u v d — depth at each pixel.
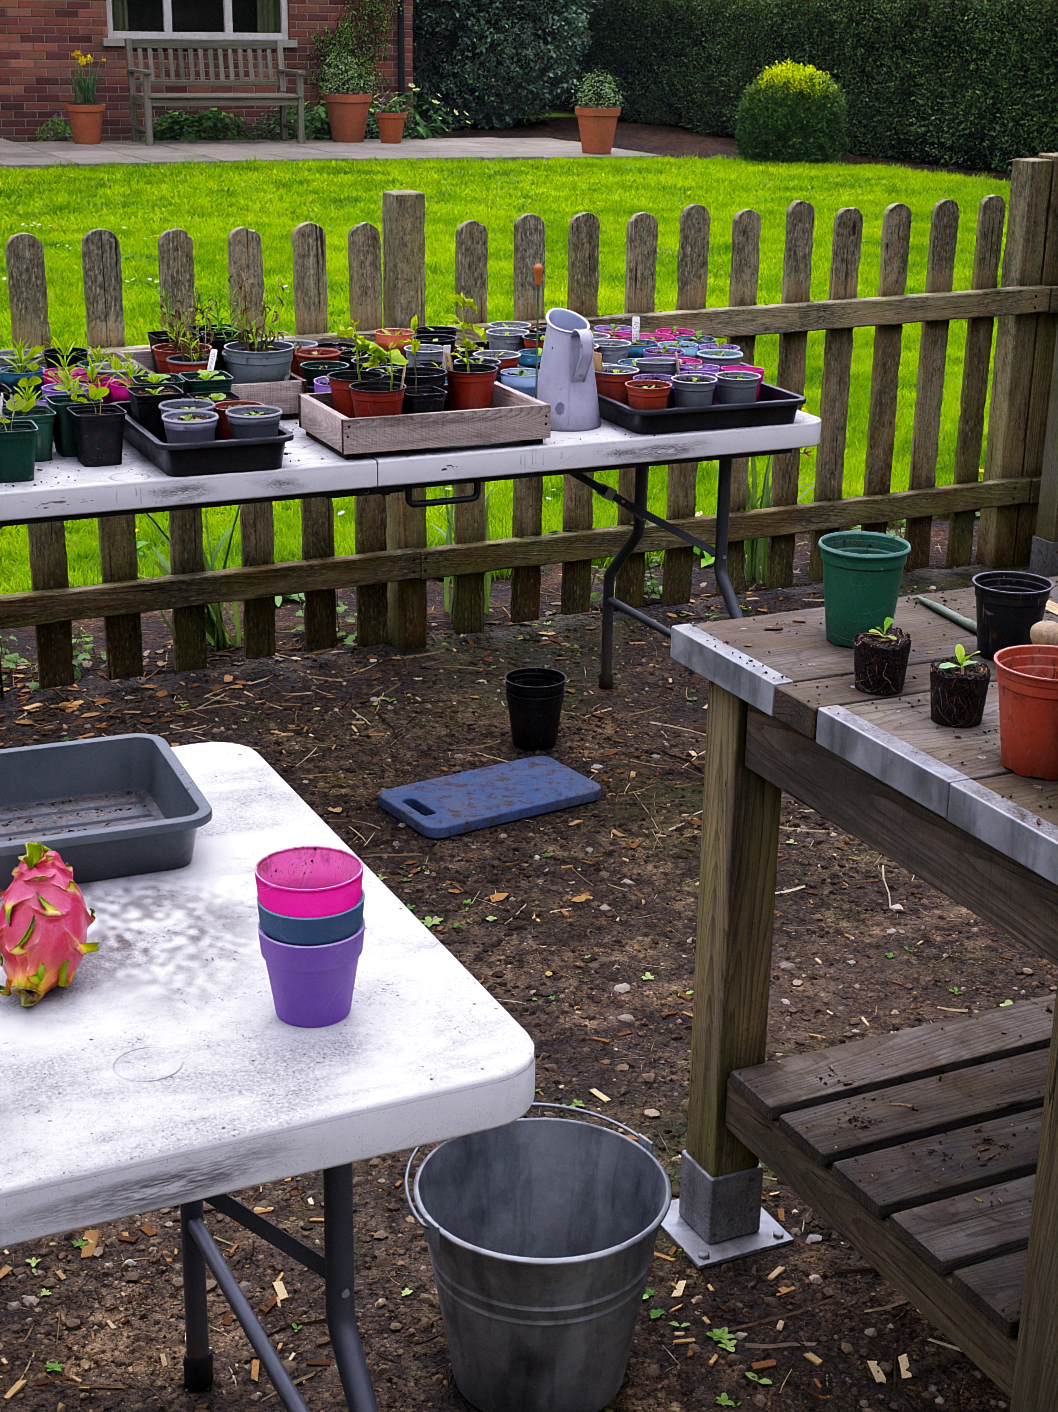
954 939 3.410
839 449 5.259
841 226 5.051
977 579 2.275
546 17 22.066
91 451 3.323
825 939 3.403
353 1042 1.543
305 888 1.591
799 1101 2.404
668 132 22.204
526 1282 2.138
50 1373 2.315
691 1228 2.593
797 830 3.834
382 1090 1.477
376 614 4.773
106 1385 2.292
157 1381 2.306
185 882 1.810
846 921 3.470
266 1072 1.498
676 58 22.825
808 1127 2.345
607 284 10.538
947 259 5.234
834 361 5.166
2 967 1.600
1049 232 5.360
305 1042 1.541
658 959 3.316
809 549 5.774
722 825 2.389
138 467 3.338
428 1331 2.396
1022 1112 2.386
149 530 5.718
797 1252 2.557
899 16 18.657
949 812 1.914
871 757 2.022
